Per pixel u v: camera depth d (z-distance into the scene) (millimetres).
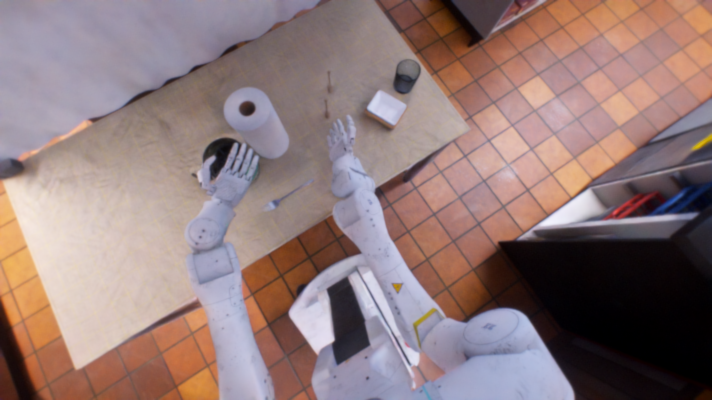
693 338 859
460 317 1537
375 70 960
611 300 1075
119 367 1484
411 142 909
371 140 910
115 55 776
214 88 945
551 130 1756
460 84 1814
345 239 1618
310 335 1167
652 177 1254
